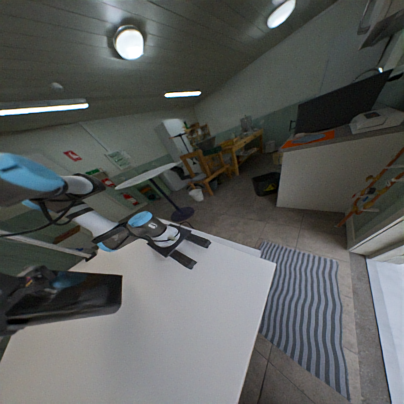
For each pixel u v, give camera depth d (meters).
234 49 1.751
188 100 3.037
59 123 1.837
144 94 1.978
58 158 1.955
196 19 1.101
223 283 0.326
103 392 0.233
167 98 2.457
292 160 0.941
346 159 0.775
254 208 1.568
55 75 1.095
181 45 1.316
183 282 0.367
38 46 0.847
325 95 0.808
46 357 0.320
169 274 0.408
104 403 0.221
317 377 0.493
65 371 0.281
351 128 0.748
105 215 2.650
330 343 0.549
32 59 0.908
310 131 0.991
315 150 0.817
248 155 3.220
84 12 0.772
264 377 0.538
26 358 0.335
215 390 0.194
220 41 1.487
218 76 2.390
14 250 1.344
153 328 0.293
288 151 0.904
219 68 2.106
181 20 1.057
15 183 0.131
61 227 2.177
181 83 2.096
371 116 0.656
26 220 1.869
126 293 0.402
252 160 3.410
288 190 1.183
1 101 1.134
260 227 1.267
